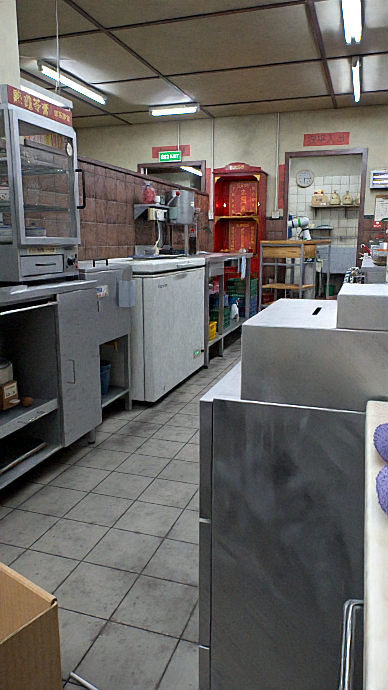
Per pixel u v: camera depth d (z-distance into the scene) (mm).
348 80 5242
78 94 5745
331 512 645
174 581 1496
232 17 3763
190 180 9136
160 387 3093
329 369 613
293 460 648
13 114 1864
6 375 1982
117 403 3132
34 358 2160
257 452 661
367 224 6466
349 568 651
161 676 1170
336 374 611
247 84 5377
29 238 1997
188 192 4282
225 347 4776
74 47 4348
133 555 1620
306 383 625
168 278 3106
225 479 683
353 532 640
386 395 598
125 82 5309
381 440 415
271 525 674
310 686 701
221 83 5343
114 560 1594
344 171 9106
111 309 2693
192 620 1342
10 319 2162
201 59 4635
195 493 2017
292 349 623
